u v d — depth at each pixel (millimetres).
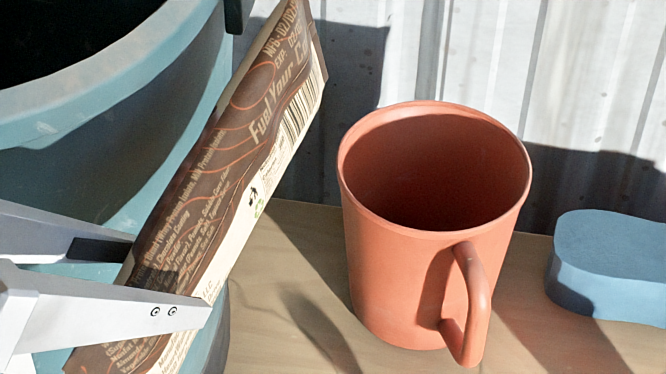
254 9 781
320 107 838
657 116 787
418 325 698
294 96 450
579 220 749
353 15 771
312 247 784
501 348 725
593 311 740
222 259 414
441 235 626
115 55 395
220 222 406
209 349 655
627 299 727
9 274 305
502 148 695
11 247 359
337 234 793
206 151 398
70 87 385
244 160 417
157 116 449
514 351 724
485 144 707
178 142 479
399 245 642
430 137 722
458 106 704
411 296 676
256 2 777
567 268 724
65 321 324
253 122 417
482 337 638
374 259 666
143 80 408
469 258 627
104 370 366
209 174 397
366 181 723
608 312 738
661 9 731
